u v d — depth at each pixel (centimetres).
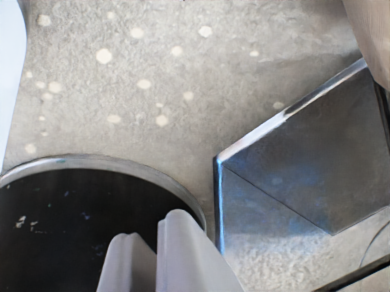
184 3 23.2
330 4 23.3
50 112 26.8
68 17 23.5
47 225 26.5
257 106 26.8
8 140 28.0
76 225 26.5
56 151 28.5
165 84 25.9
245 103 26.6
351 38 24.4
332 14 23.6
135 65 25.2
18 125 27.3
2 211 27.9
